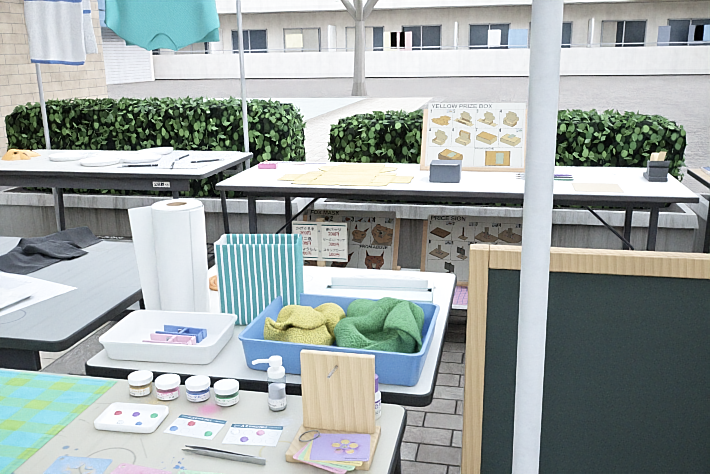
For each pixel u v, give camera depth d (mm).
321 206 3467
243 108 3269
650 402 1189
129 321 1262
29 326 1226
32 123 3771
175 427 955
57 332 1198
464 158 2943
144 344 1145
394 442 916
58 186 2917
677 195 2387
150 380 1051
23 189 3947
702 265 1161
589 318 1208
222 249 1276
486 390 1248
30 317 1269
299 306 1210
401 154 3373
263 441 922
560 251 1228
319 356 900
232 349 1212
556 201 2511
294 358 1096
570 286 1214
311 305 1302
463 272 2968
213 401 1031
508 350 1238
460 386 2525
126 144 3688
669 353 1181
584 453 1214
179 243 1295
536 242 600
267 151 3530
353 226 3141
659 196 2385
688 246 3145
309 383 914
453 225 3024
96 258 1629
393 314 1119
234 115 3522
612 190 2484
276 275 1285
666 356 1182
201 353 1139
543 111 571
